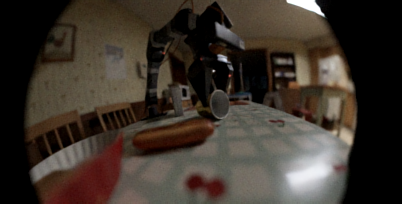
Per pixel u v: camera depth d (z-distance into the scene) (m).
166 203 0.055
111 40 0.614
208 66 0.161
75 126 0.410
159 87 1.550
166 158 0.113
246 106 0.358
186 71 2.840
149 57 0.340
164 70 1.697
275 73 1.889
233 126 0.174
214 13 0.122
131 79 0.974
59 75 0.237
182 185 0.070
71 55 0.283
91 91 0.532
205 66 0.157
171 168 0.093
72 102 0.379
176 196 0.060
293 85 1.579
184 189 0.066
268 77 2.058
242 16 1.076
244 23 1.273
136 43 0.964
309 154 0.050
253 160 0.078
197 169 0.086
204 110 0.249
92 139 0.129
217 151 0.108
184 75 2.834
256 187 0.051
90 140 0.128
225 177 0.069
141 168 0.098
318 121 0.595
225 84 0.231
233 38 0.131
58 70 0.219
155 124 0.336
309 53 1.089
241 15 1.055
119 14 0.578
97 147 0.132
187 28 0.181
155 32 0.270
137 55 1.019
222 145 0.118
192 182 0.072
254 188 0.051
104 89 0.655
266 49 1.758
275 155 0.072
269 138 0.103
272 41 1.592
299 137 0.080
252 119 0.190
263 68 5.022
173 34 0.236
